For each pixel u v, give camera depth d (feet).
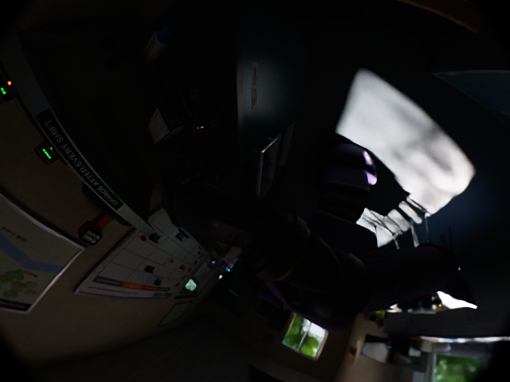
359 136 2.576
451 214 1.587
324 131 3.056
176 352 2.854
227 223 0.289
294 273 0.263
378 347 3.503
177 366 2.193
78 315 0.727
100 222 0.955
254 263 0.283
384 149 2.335
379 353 3.113
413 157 1.919
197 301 5.857
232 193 1.849
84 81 0.525
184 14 0.506
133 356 1.533
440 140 1.293
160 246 2.285
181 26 0.589
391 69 1.309
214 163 1.614
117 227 1.401
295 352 6.209
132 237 1.637
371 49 1.301
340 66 1.870
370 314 5.643
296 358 5.820
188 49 0.728
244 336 7.370
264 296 2.576
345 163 2.725
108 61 0.577
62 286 0.609
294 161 4.229
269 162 3.327
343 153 2.665
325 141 3.210
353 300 0.202
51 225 0.568
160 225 2.137
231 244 0.340
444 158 1.362
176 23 0.577
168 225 2.327
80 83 0.503
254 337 7.321
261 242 0.308
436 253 0.242
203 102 1.055
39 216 0.446
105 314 1.218
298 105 2.532
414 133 1.666
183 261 3.241
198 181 1.508
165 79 1.084
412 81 1.170
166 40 0.675
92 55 0.450
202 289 5.975
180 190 0.283
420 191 2.115
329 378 4.060
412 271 0.221
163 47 0.734
